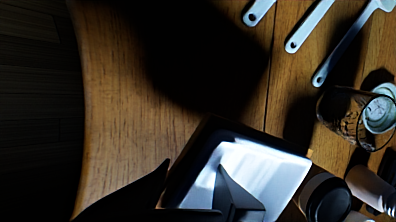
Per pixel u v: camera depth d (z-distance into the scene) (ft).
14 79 2.478
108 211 0.438
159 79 0.864
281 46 1.105
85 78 0.772
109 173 0.851
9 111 2.512
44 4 2.450
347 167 1.550
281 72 1.134
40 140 2.612
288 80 1.164
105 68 0.783
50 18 2.470
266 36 1.055
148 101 0.859
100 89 0.788
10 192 2.656
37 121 2.573
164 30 0.841
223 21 0.944
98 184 0.846
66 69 2.553
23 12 2.427
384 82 1.461
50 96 2.558
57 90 2.563
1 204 2.665
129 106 0.833
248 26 1.003
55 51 2.509
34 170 2.658
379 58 1.496
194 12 0.880
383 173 1.733
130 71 0.814
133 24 0.793
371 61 1.462
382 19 1.436
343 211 1.068
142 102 0.850
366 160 1.644
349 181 1.505
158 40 0.837
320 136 1.360
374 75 1.504
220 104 1.007
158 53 0.845
